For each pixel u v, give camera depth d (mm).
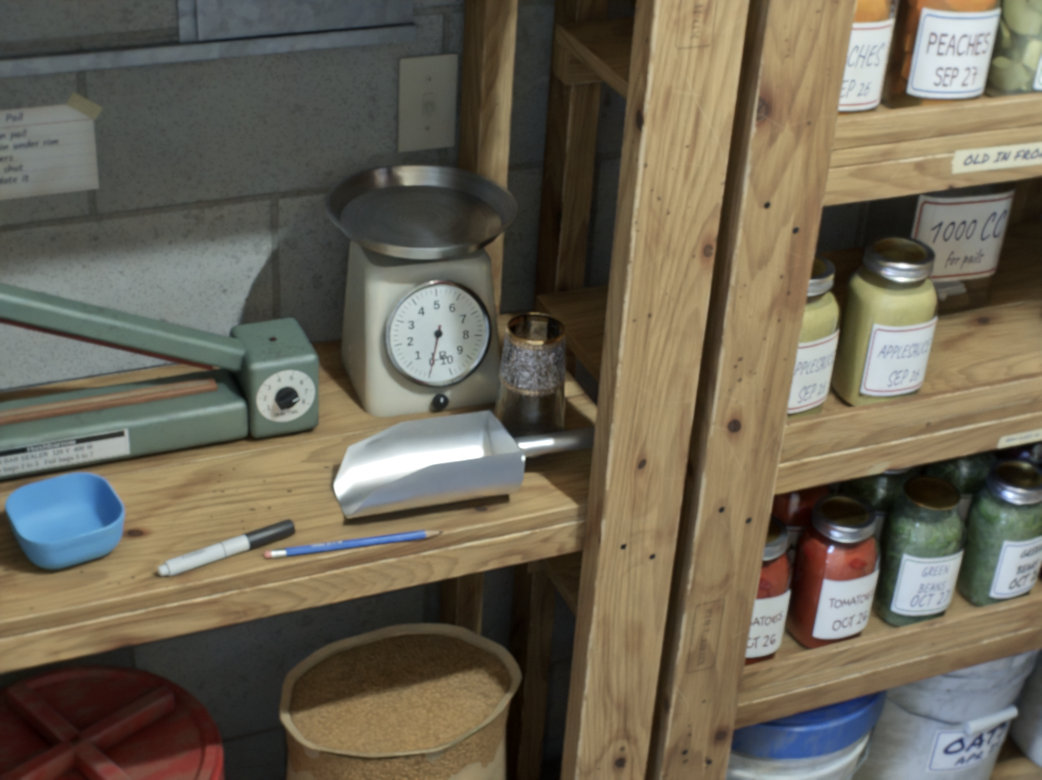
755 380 1617
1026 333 1981
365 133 1880
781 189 1508
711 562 1726
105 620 1510
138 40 1722
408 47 1846
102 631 1515
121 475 1669
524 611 2290
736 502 1695
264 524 1610
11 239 1781
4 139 1721
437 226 1759
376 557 1597
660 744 1864
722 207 1534
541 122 1962
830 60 1454
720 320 1573
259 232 1892
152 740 1864
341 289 1974
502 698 1891
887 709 2293
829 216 2210
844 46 1453
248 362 1681
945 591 2001
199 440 1698
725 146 1458
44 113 1723
